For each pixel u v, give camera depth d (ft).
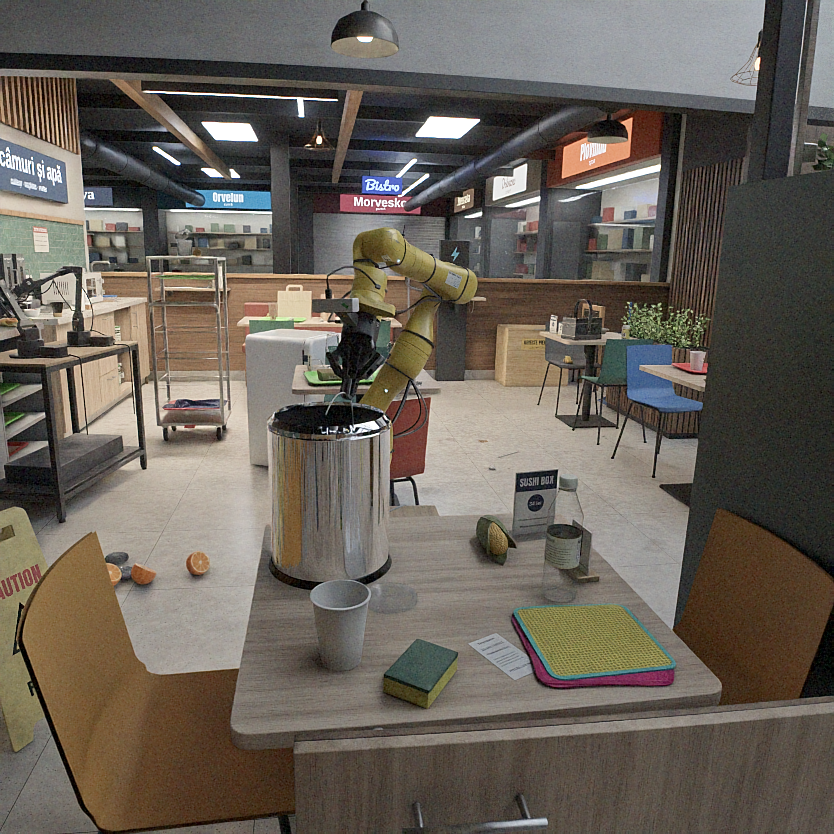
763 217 4.415
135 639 7.476
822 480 3.920
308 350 12.856
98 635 4.002
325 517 3.774
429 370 24.290
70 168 20.262
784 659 3.977
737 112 14.207
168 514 11.151
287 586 3.907
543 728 2.413
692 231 23.305
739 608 4.502
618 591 3.935
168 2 12.099
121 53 12.182
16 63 11.917
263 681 3.015
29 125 17.122
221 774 3.660
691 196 23.255
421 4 12.774
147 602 8.293
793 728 2.503
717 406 4.986
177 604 8.271
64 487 10.901
